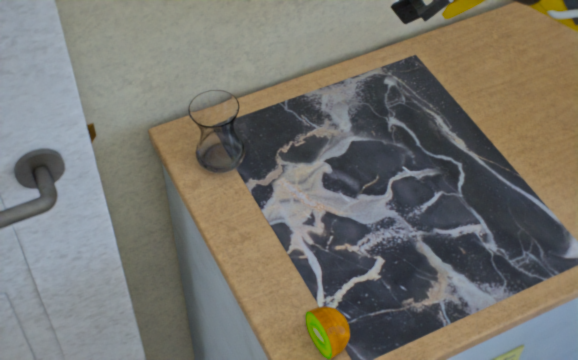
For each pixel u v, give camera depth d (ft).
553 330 3.692
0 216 2.903
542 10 2.828
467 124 3.927
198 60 3.866
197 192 3.681
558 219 3.593
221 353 4.473
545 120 3.948
